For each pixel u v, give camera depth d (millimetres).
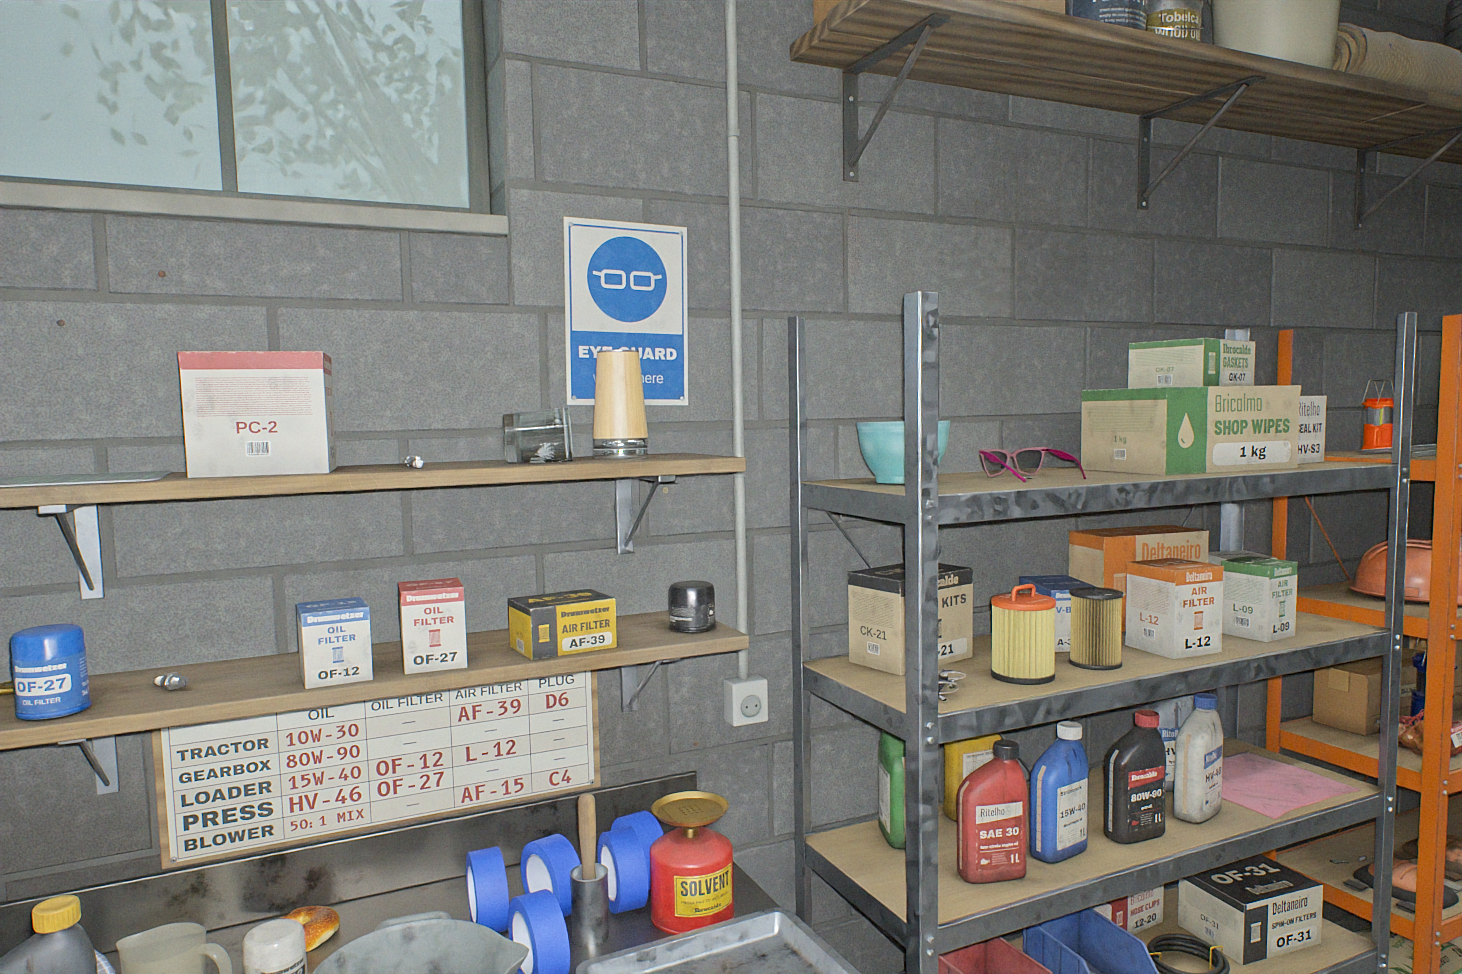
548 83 1565
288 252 1422
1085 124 2051
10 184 1263
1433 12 2525
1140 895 2095
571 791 1657
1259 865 2123
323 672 1266
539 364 1592
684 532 1725
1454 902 2192
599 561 1661
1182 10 1874
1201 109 2074
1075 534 2059
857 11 1528
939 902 1582
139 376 1353
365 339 1475
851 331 1843
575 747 1654
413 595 1317
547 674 1378
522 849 1617
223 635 1422
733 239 1701
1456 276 2652
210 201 1361
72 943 1036
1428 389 2636
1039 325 2045
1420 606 2182
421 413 1518
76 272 1313
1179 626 1773
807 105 1767
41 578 1322
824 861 1752
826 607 1864
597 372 1507
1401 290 2554
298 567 1463
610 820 1680
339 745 1490
